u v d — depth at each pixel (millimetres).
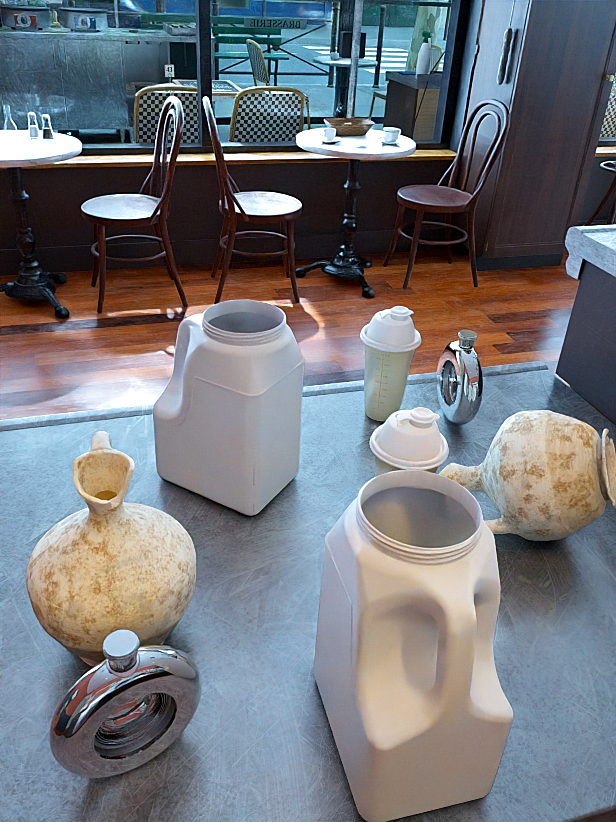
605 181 4569
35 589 721
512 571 948
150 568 727
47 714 738
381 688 619
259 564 936
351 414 1262
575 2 3472
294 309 3588
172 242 3943
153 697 694
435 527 728
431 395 1332
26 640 816
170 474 1052
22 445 1136
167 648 658
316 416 1251
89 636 708
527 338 3431
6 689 760
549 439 915
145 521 763
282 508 1035
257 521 1008
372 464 1138
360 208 4179
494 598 623
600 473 909
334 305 3655
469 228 3797
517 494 914
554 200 4014
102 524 723
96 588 703
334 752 717
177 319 3423
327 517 1023
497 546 988
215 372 916
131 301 3575
